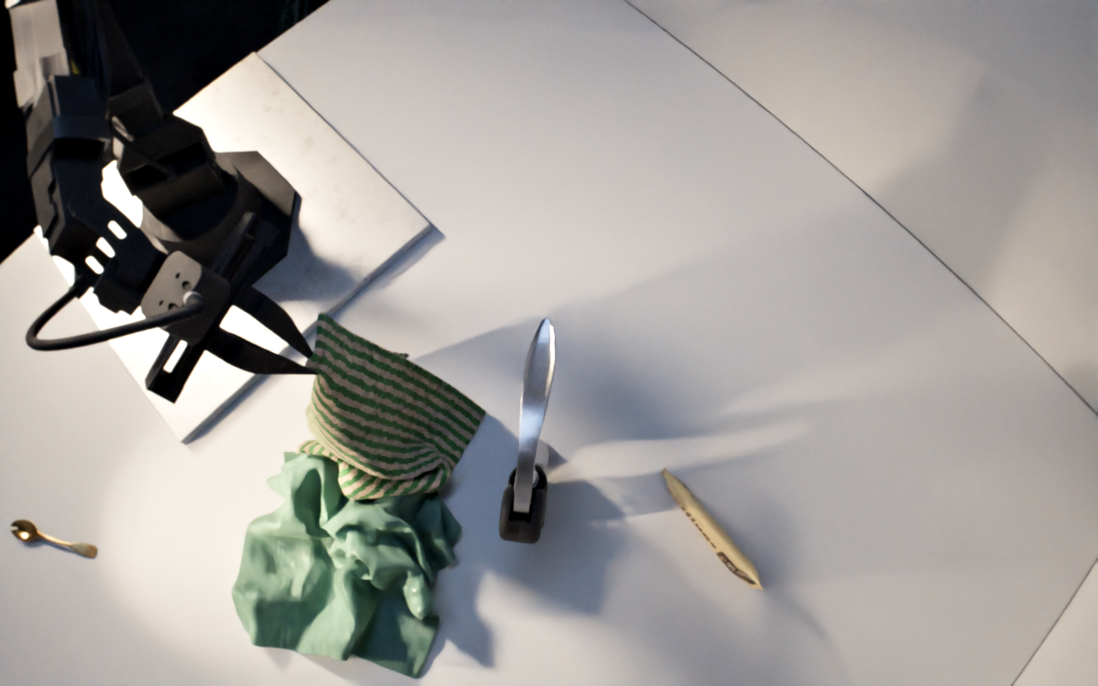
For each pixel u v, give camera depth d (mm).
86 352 875
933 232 899
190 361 533
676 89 998
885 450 845
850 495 829
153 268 511
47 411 850
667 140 972
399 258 916
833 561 805
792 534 815
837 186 954
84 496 818
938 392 867
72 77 480
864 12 743
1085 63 578
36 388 859
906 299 905
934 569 801
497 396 863
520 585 797
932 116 772
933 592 793
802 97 918
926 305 903
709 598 794
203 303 422
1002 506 823
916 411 860
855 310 900
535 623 785
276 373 572
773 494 829
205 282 445
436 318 892
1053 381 872
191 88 1925
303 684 760
